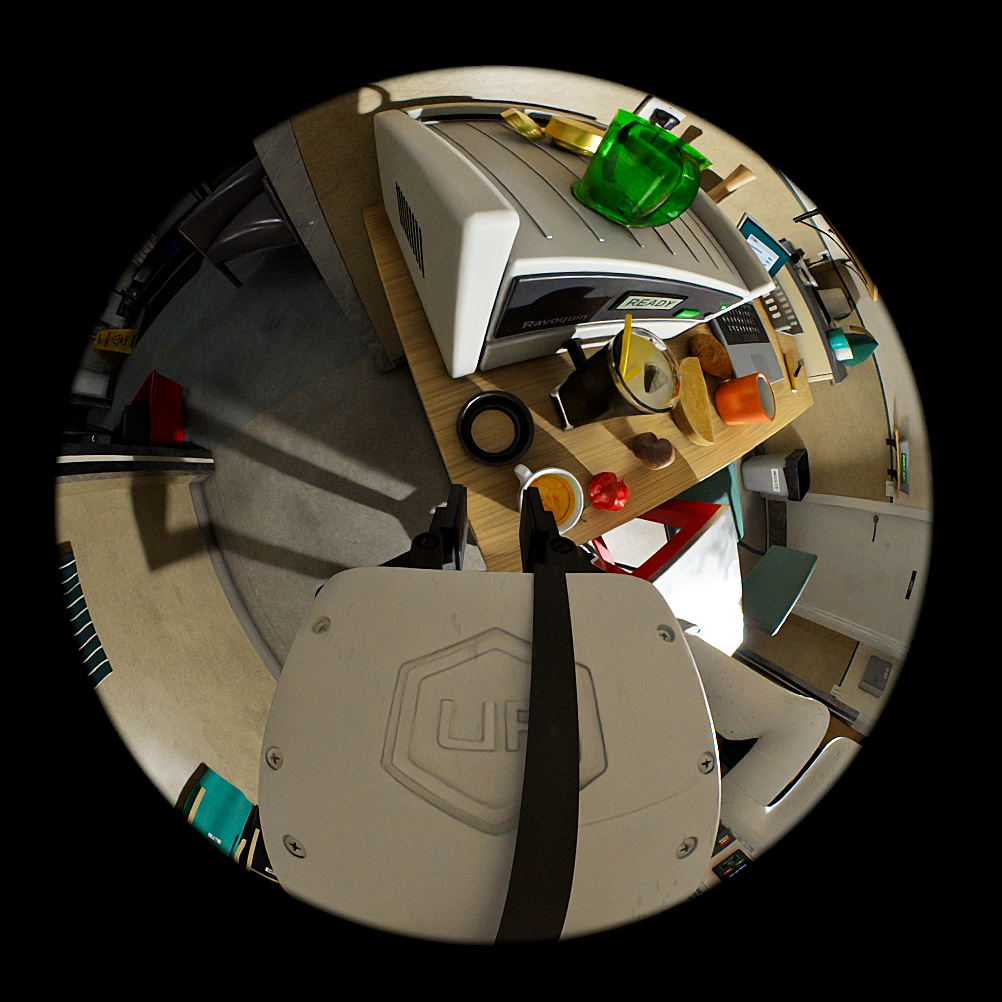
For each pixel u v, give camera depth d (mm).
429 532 107
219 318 705
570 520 265
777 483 1002
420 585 65
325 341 872
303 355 860
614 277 128
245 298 729
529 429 280
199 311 639
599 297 156
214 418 794
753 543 1383
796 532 1108
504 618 57
